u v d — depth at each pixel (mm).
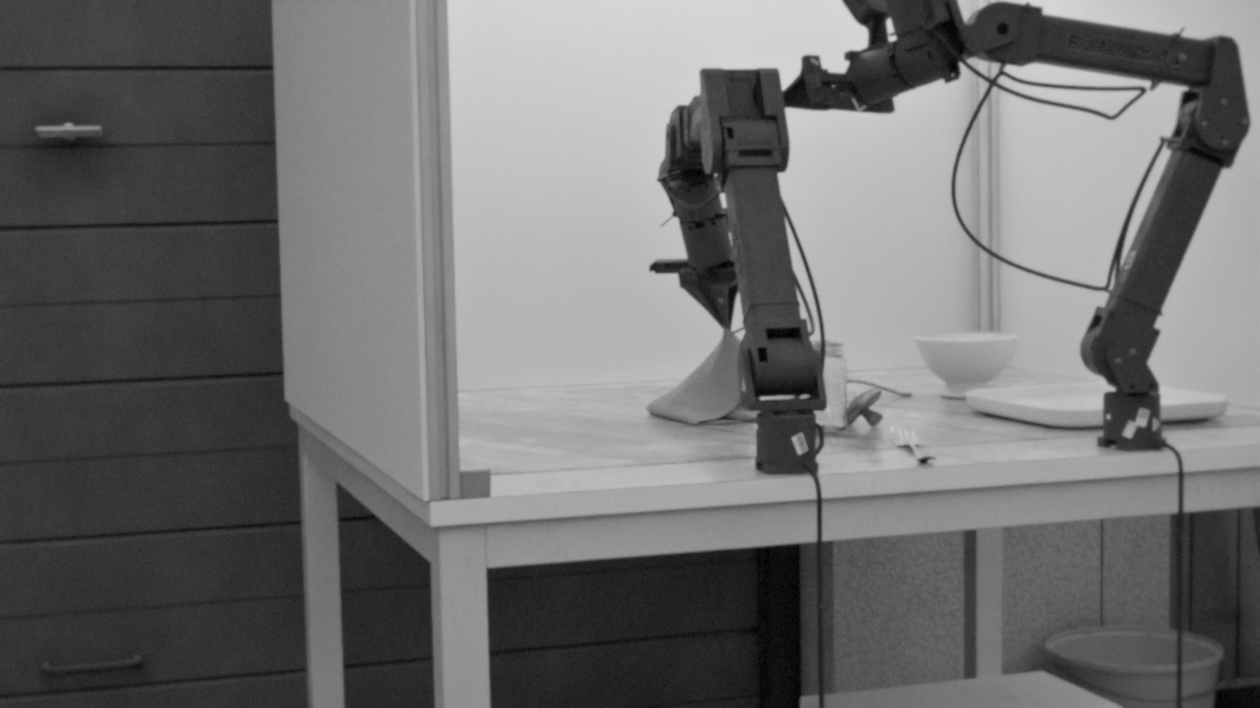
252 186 3082
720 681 3393
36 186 2981
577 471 2001
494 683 3267
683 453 2113
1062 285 2859
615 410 2535
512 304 2837
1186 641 3327
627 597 3328
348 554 3174
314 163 2384
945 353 2566
